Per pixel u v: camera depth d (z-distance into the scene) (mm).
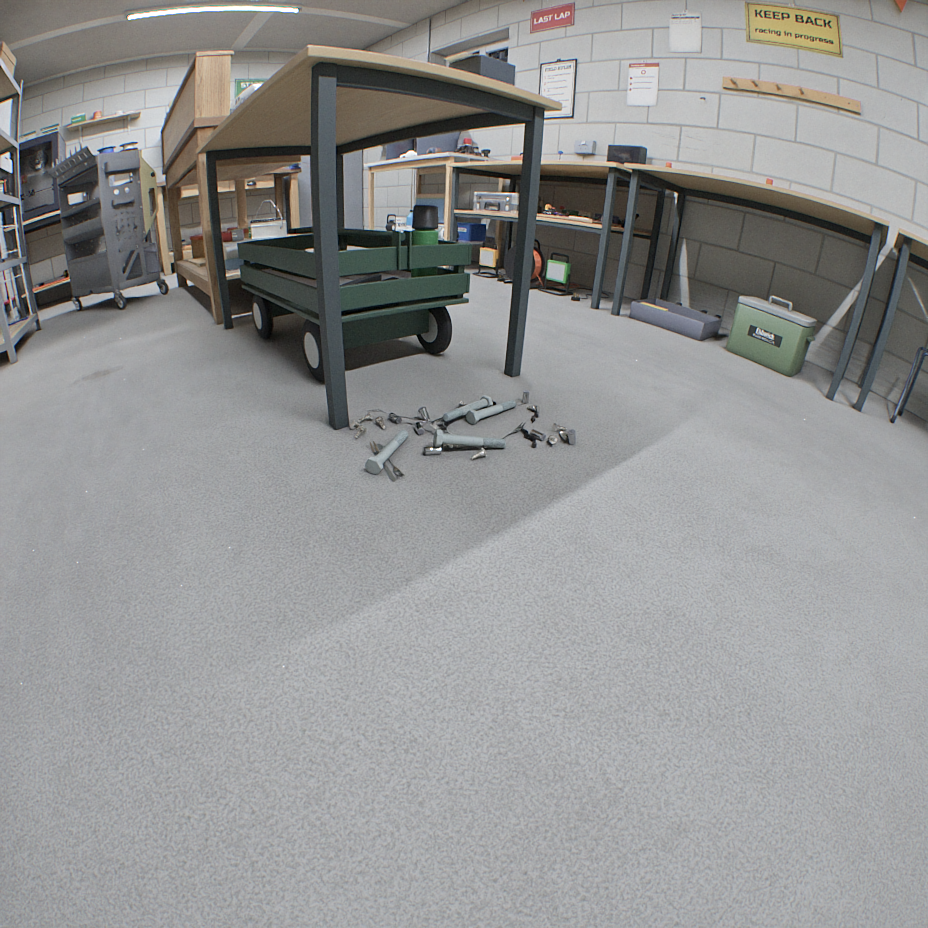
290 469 808
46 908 151
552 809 347
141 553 594
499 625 539
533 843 319
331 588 576
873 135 1035
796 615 537
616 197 2333
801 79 1161
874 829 243
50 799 262
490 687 465
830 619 523
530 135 871
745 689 445
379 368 1257
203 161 1316
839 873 218
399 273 1301
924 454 1056
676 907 247
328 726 413
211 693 425
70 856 219
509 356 1214
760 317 1546
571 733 417
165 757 350
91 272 2109
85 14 1110
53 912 151
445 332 1281
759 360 1615
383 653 497
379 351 1387
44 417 980
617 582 604
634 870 287
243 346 1438
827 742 362
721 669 474
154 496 715
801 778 333
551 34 2044
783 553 653
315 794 349
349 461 839
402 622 537
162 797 313
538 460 871
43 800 257
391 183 3960
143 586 541
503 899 274
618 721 426
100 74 2156
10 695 344
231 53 1091
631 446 939
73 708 364
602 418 1048
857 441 1072
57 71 1724
